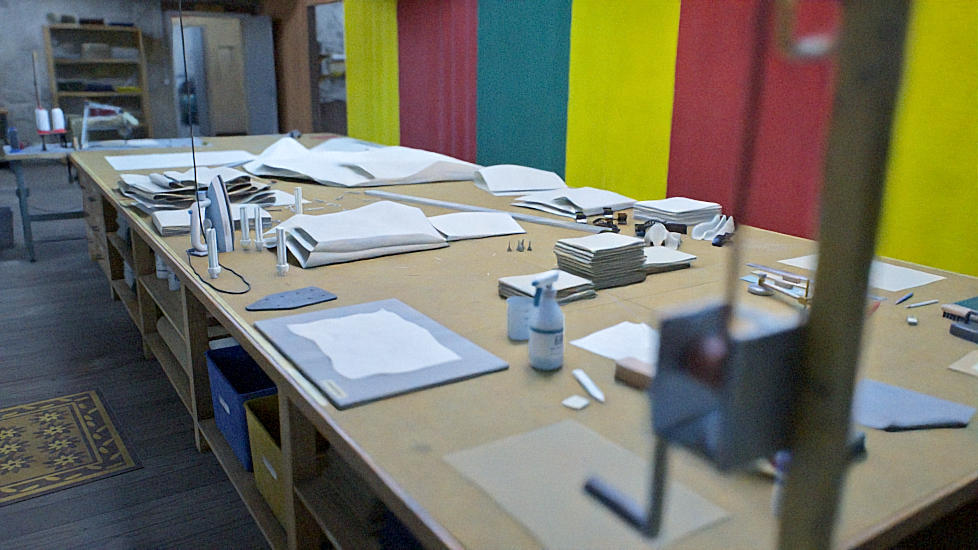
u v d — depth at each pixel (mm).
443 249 2902
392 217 2889
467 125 7138
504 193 4131
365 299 2285
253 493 2494
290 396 1707
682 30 4852
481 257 2792
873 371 1799
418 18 7664
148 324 3911
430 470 1337
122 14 10982
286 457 1983
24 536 2482
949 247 3664
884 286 2492
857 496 1275
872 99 590
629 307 2245
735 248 639
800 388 680
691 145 4905
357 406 1580
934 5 3574
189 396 3200
